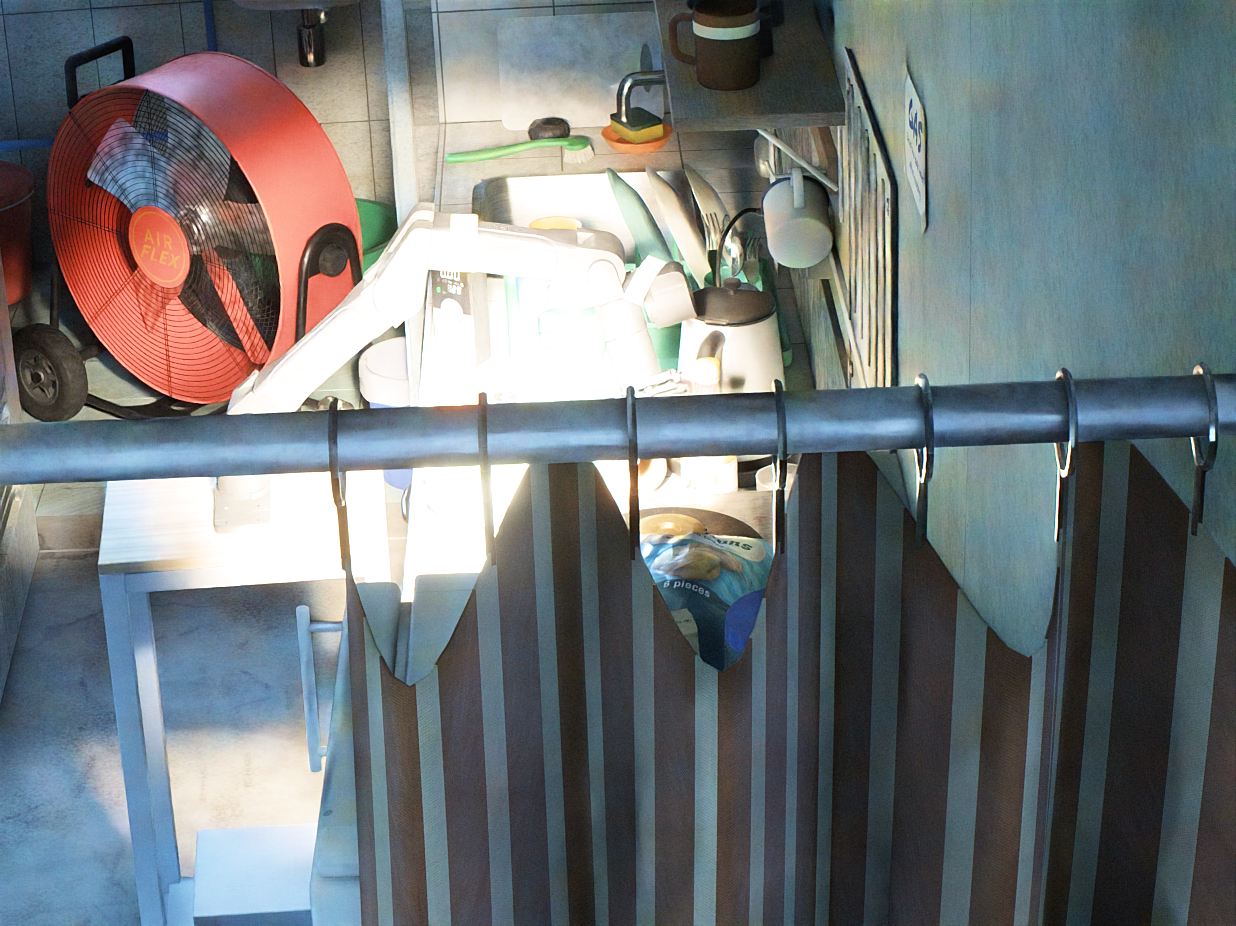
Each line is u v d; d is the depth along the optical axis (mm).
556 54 4836
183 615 5160
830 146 3464
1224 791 986
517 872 1117
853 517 1092
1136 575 1058
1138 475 1045
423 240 3472
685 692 972
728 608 2403
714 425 992
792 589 1065
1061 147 1813
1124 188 1600
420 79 4931
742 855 986
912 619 1030
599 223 4676
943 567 984
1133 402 965
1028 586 2046
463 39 4875
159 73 5549
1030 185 1955
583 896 1206
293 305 5438
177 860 4116
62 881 4439
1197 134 1388
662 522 3288
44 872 4467
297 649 5002
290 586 5210
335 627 2649
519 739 1105
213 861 3988
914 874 1060
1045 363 1930
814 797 1161
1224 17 1304
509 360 3964
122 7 6464
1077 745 1135
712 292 3609
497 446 1007
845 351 3461
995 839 964
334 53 6438
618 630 1078
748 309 3553
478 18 4855
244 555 3573
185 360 5866
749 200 4477
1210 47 1341
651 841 1054
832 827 1168
